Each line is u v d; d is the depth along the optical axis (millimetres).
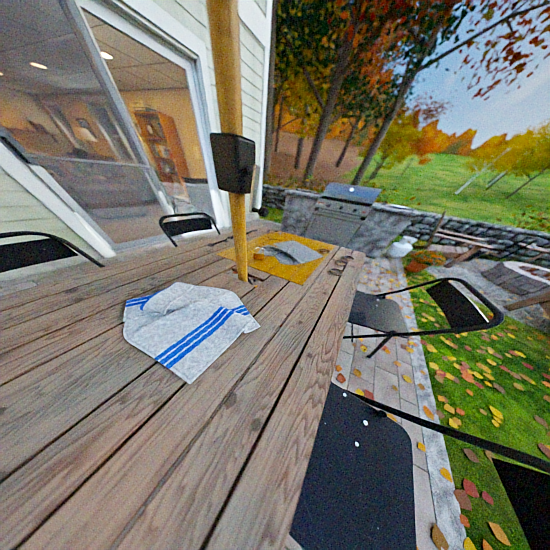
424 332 618
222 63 184
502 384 983
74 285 432
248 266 627
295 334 384
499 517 563
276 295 499
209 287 487
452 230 3385
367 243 2315
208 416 241
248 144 248
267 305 456
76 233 1346
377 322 776
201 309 381
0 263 557
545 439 772
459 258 2333
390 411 440
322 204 2170
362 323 758
